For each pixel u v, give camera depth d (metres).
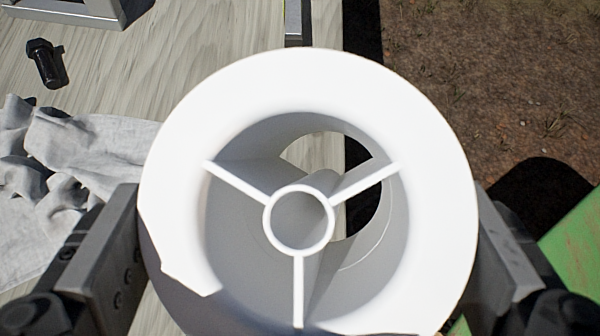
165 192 0.099
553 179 1.430
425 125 0.090
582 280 0.666
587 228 0.665
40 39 0.579
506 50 1.692
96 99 0.576
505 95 1.587
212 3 0.669
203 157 0.098
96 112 0.567
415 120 0.091
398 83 0.091
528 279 0.079
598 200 0.675
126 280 0.094
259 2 0.675
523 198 1.393
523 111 1.557
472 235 0.090
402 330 0.093
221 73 0.096
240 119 0.096
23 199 0.503
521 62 1.667
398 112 0.091
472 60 1.658
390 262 0.105
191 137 0.097
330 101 0.093
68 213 0.479
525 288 0.078
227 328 0.098
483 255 0.088
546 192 1.407
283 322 0.099
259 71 0.095
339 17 0.668
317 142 0.561
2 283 0.460
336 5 0.680
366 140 0.119
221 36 0.639
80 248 0.087
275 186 0.114
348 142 1.461
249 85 0.095
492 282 0.084
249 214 0.147
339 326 0.096
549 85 1.619
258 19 0.658
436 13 1.770
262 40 0.639
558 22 1.776
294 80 0.094
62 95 0.577
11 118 0.525
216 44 0.631
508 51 1.690
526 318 0.077
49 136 0.506
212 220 0.111
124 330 0.093
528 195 1.399
